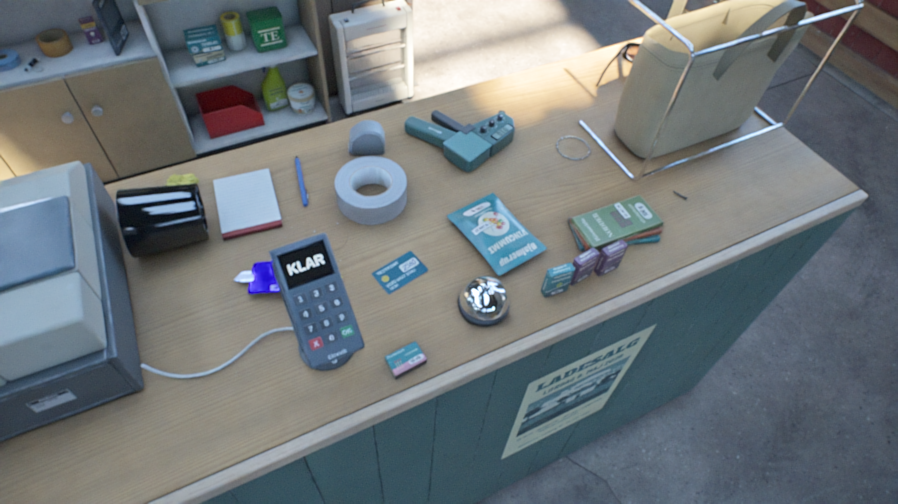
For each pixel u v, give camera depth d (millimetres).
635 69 1081
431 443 1044
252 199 1063
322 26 2435
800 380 1906
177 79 2102
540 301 959
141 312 917
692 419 1808
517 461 1476
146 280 955
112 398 815
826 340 2005
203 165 1125
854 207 1159
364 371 869
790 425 1808
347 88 2502
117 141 2111
